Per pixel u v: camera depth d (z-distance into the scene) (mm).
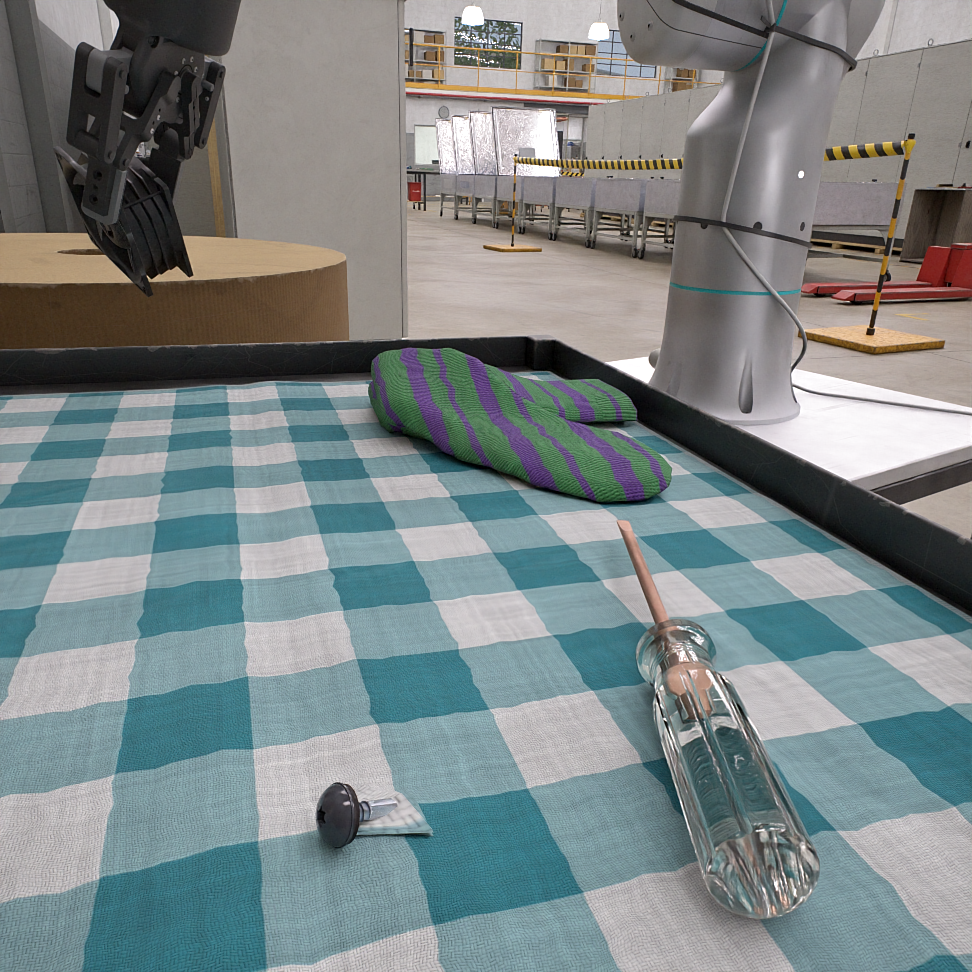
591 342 4184
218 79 586
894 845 195
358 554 330
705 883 183
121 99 488
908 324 4939
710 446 459
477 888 178
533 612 293
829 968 165
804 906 178
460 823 196
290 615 286
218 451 445
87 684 246
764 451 413
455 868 183
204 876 179
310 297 908
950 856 193
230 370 612
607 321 4815
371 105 2774
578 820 199
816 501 380
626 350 4010
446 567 324
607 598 304
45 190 6375
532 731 230
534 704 242
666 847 192
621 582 316
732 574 326
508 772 214
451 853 187
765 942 170
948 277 6185
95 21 11223
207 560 320
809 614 297
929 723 240
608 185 9176
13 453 438
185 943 164
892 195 6614
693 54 689
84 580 306
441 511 378
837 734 233
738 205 727
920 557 325
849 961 167
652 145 14597
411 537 349
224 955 162
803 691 252
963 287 6007
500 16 27542
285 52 2646
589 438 435
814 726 236
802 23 683
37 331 742
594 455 411
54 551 329
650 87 29875
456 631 279
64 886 178
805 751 226
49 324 742
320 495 389
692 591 311
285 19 2615
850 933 173
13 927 169
